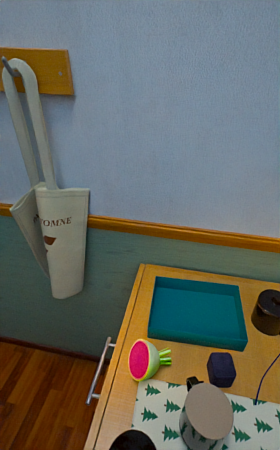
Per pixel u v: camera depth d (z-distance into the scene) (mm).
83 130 677
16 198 867
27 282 1151
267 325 642
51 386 1374
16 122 636
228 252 818
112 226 835
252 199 695
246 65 525
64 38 562
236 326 680
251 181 666
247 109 570
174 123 620
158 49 539
